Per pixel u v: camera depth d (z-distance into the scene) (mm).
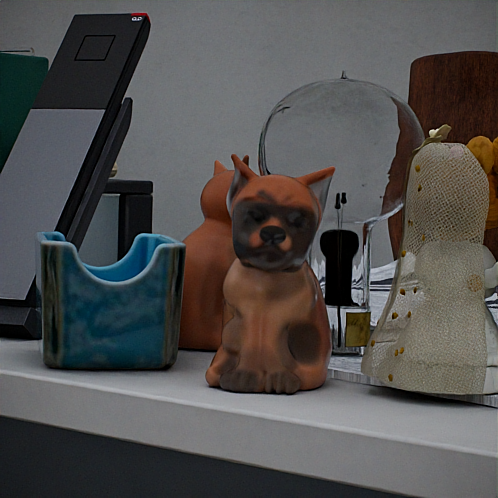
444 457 502
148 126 1464
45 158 808
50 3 1545
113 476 631
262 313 603
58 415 622
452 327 596
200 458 600
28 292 750
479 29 1230
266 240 587
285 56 1359
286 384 597
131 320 643
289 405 572
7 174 809
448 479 501
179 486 607
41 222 778
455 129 987
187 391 600
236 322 608
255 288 602
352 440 526
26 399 634
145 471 619
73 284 636
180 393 594
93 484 639
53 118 827
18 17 1577
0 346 723
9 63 1250
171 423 581
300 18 1347
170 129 1447
